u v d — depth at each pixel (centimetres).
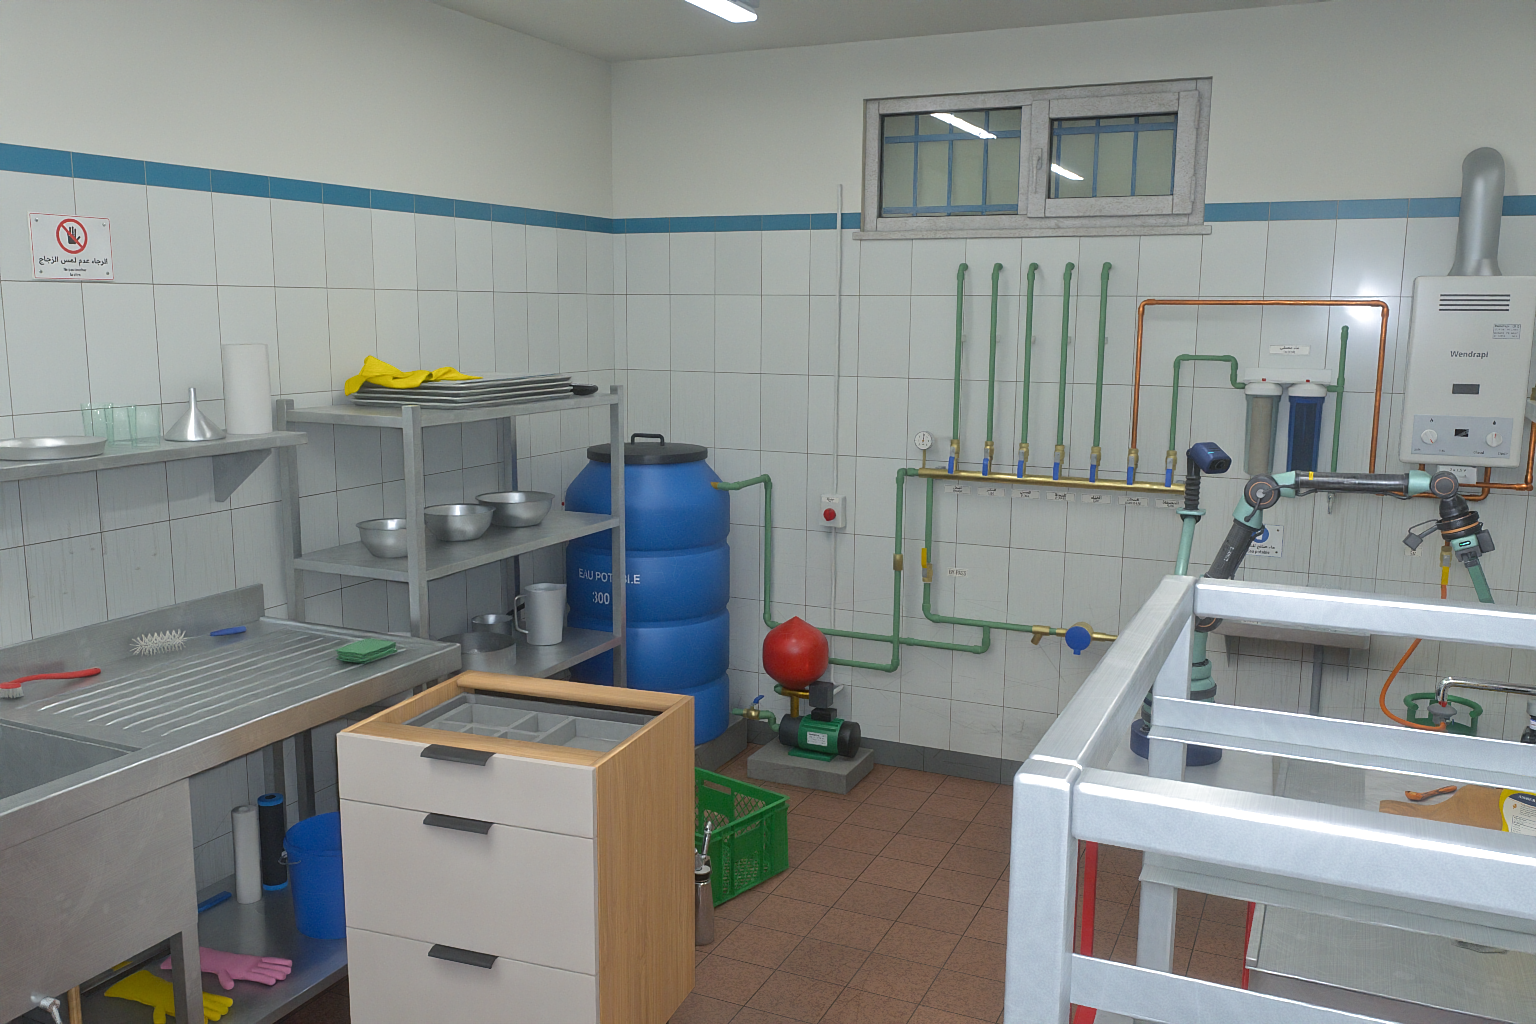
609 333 515.6
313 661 317.5
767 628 508.8
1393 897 89.3
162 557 328.0
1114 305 434.5
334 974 300.8
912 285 463.3
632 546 453.2
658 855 278.9
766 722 515.3
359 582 394.7
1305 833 49.2
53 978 230.4
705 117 488.0
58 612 302.4
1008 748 473.6
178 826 253.2
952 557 471.9
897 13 414.6
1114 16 416.6
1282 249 410.0
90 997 288.7
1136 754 254.3
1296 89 401.6
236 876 333.7
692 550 460.8
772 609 506.7
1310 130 401.6
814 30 441.0
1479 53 379.7
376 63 384.4
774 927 365.2
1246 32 405.2
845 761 476.5
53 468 270.2
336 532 384.0
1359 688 419.4
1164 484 429.6
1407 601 86.5
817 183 472.9
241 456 335.3
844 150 466.6
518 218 454.5
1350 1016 51.8
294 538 361.4
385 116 389.6
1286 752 88.9
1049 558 456.7
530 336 466.5
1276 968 168.7
